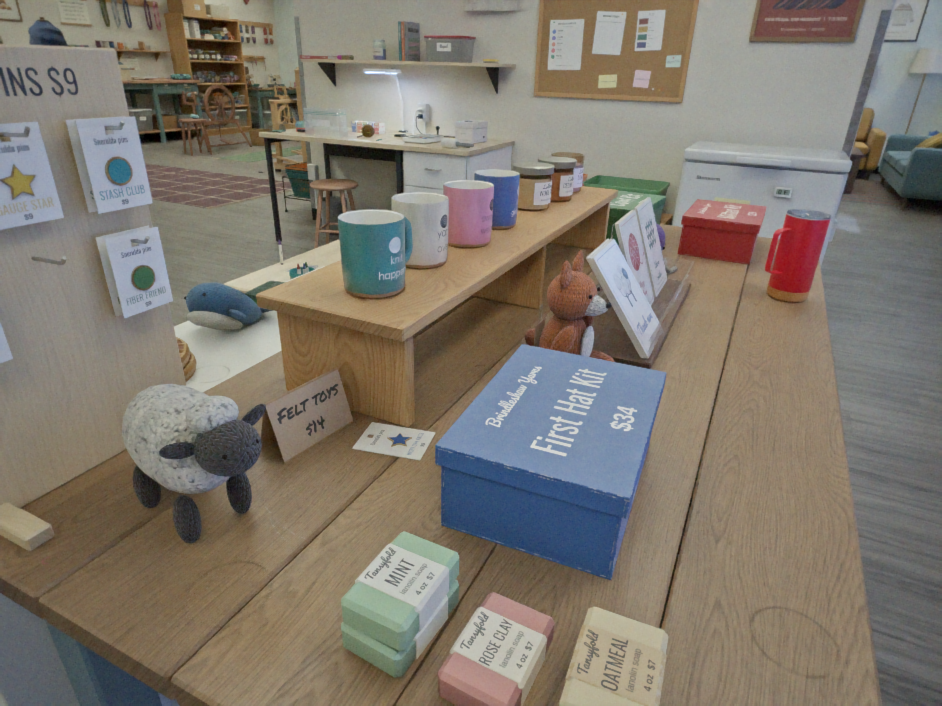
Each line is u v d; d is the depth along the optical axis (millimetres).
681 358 952
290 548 558
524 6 3638
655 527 596
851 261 4288
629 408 614
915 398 2466
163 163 7528
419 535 578
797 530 598
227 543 562
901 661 1349
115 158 578
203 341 1086
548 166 1202
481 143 3774
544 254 1090
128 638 467
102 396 650
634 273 1046
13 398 568
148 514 595
